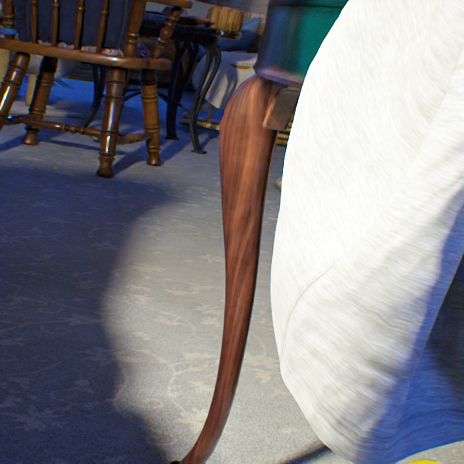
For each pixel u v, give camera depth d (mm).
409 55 437
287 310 450
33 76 5040
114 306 1862
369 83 453
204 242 2538
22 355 1532
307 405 442
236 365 1076
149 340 1693
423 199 384
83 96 6417
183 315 1869
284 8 722
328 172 449
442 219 384
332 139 452
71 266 2108
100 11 3227
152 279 2098
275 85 972
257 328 1854
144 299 1938
